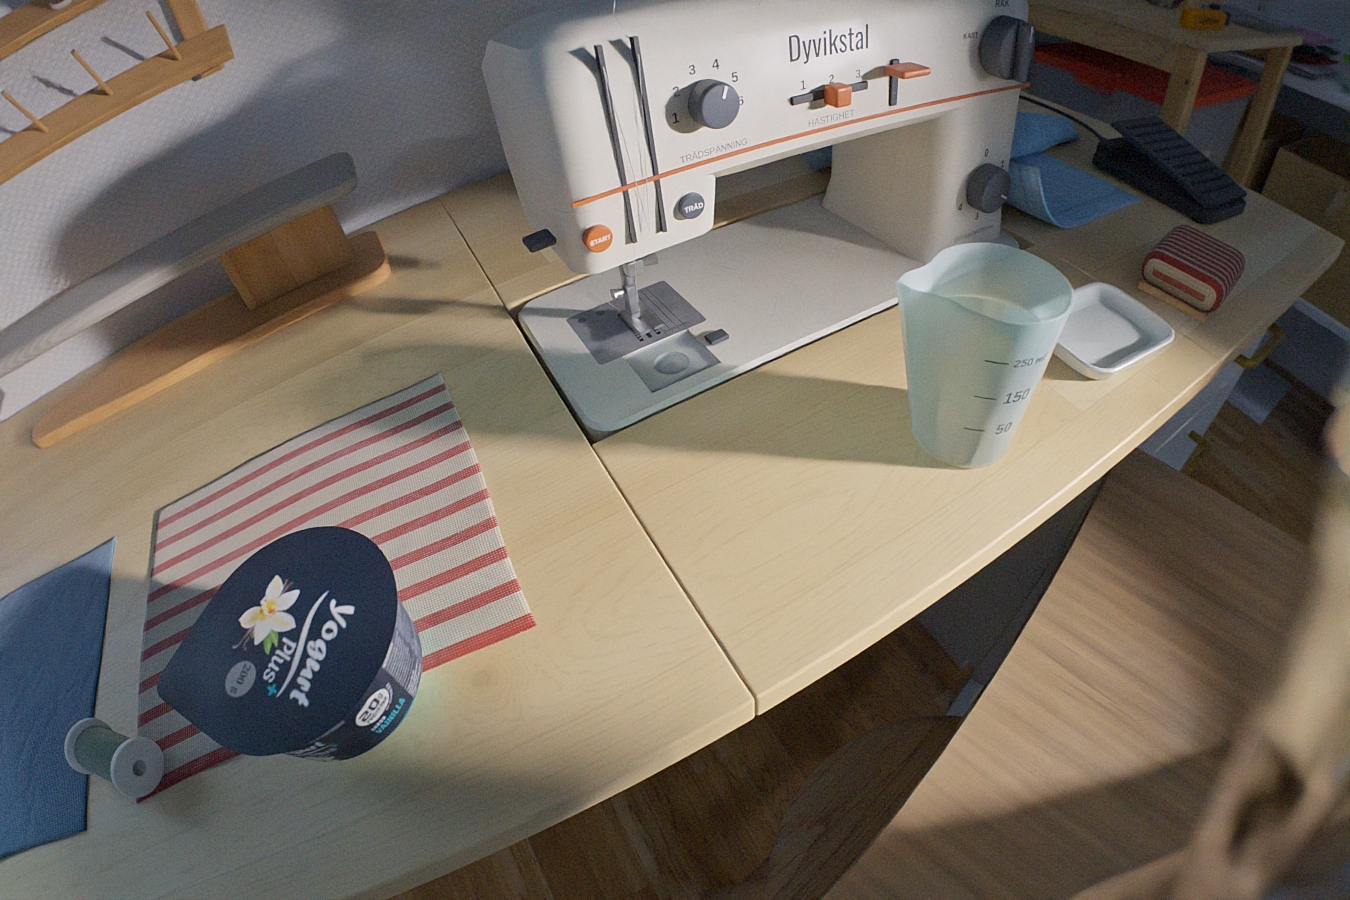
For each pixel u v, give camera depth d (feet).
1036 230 1.502
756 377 1.230
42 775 0.782
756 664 0.838
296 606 0.755
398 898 2.604
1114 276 1.330
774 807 2.760
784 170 1.886
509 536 1.045
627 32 0.818
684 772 2.941
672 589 0.937
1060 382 1.113
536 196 1.074
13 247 1.455
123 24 1.278
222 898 0.658
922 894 0.900
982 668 2.520
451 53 1.872
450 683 0.872
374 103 1.861
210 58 1.396
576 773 0.764
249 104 1.648
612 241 1.026
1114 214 1.537
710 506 1.033
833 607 0.879
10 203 1.374
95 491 1.310
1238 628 1.080
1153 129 1.603
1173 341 1.151
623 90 0.855
